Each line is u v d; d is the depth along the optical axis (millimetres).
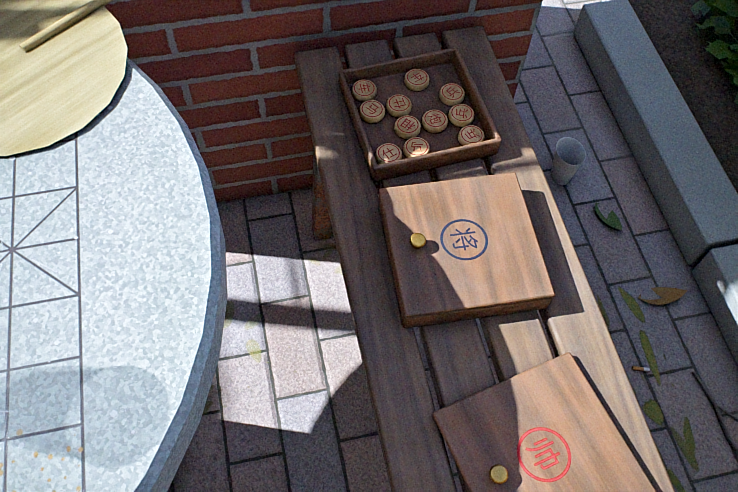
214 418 1319
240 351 1385
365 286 980
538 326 955
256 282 1460
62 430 585
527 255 961
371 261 1000
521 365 928
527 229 981
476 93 1112
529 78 1751
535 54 1792
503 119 1131
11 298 643
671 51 1689
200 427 1311
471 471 848
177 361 617
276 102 1316
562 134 1667
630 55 1659
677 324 1432
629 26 1706
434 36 1218
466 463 852
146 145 731
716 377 1378
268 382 1356
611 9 1734
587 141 1658
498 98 1152
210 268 662
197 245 674
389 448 871
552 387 901
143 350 621
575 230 1537
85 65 776
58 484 564
